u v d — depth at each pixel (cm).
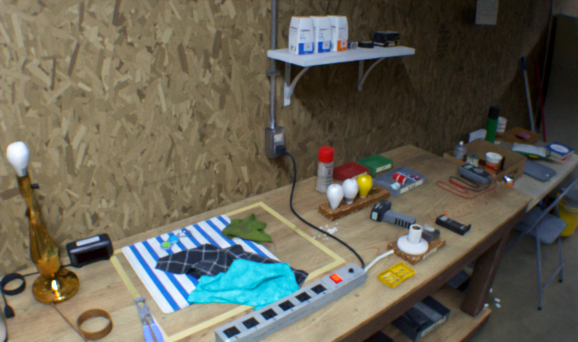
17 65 96.0
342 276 112.4
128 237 132.8
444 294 203.1
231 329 93.9
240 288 110.2
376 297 110.5
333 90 169.2
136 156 127.8
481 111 256.4
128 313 101.8
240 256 119.7
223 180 151.8
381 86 186.4
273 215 148.2
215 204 153.3
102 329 92.4
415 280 116.7
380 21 171.9
